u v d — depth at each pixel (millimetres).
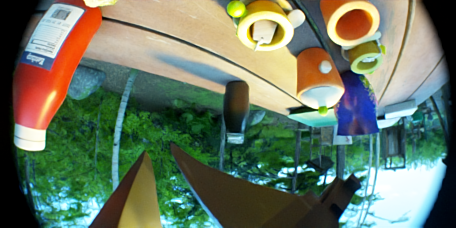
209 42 169
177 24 131
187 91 2457
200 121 3710
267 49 126
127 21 107
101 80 1506
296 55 176
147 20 115
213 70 251
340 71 186
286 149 9346
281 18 82
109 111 2577
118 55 175
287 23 86
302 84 150
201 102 3167
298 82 161
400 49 70
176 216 8907
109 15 87
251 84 304
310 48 148
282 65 211
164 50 183
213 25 136
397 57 88
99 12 71
